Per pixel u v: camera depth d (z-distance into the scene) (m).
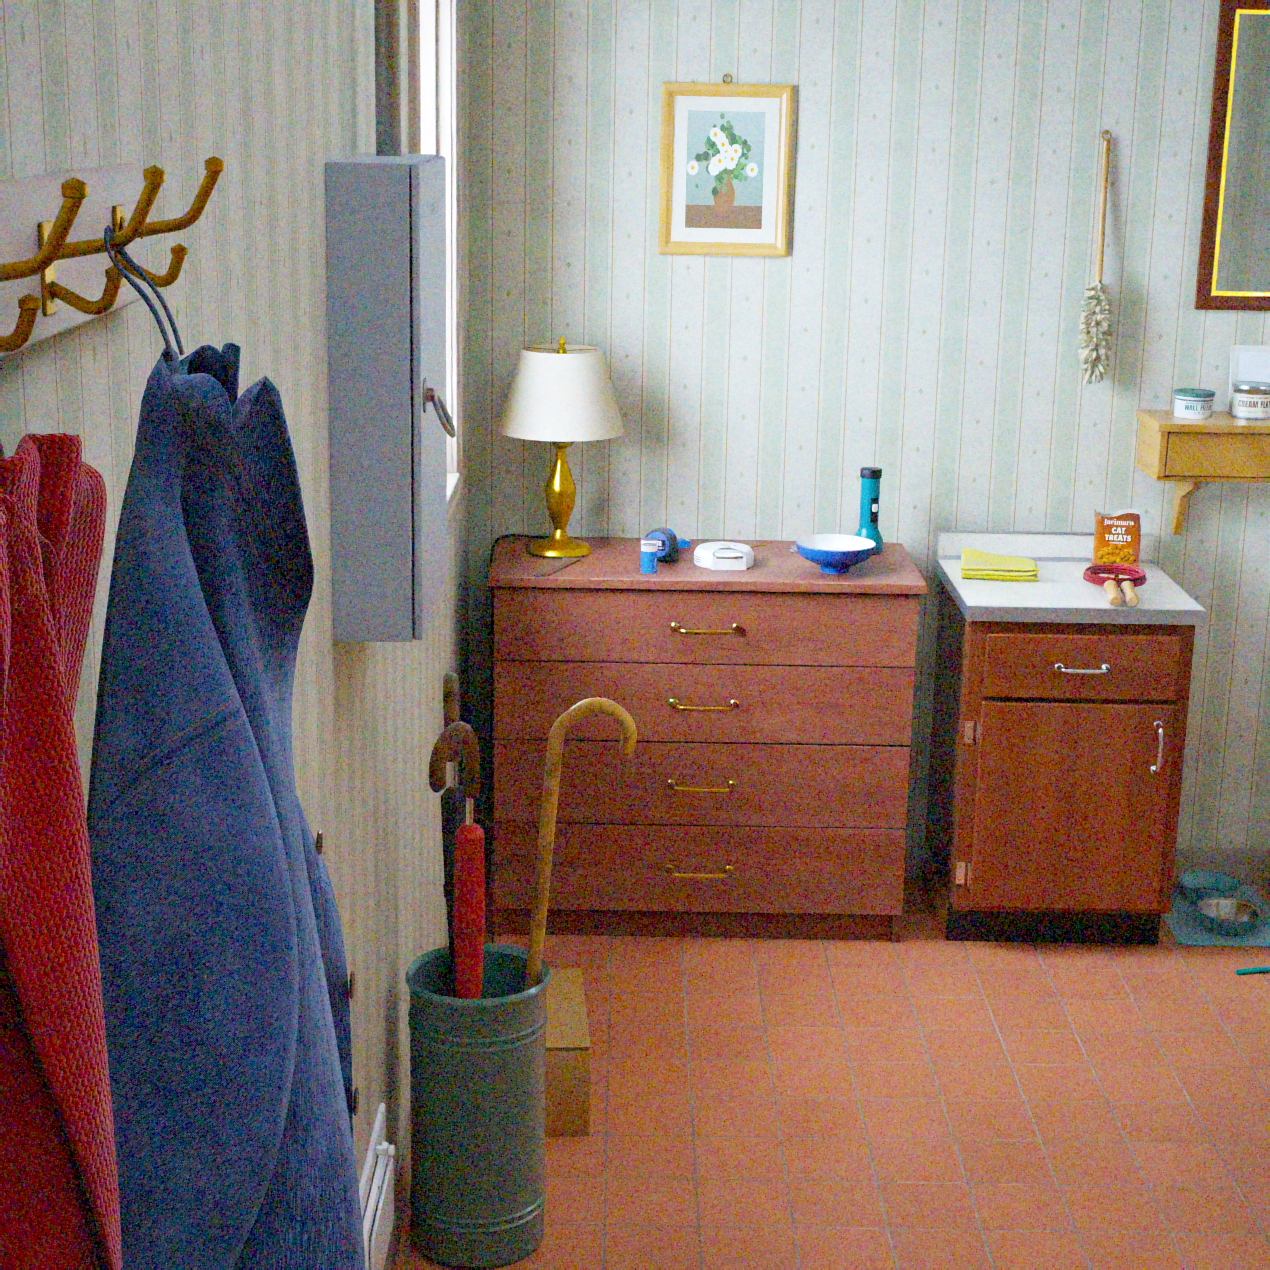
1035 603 4.354
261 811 1.214
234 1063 1.219
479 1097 3.202
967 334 4.666
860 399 4.699
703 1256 3.334
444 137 4.112
